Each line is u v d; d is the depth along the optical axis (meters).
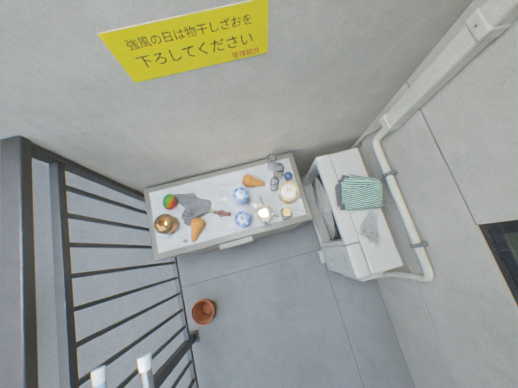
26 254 0.564
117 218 2.247
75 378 0.621
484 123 0.640
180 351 1.231
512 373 0.751
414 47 0.704
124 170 0.967
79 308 0.697
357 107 0.969
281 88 0.726
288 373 1.445
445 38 0.686
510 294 0.704
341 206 1.098
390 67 0.767
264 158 1.239
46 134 0.652
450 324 0.975
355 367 1.448
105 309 2.056
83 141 0.722
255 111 0.807
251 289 1.563
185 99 0.662
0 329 0.515
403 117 0.878
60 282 0.661
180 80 0.593
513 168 0.599
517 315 0.690
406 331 1.348
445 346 1.042
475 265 0.784
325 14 0.521
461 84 0.675
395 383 1.425
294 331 1.500
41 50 0.439
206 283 1.576
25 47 0.427
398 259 1.059
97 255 2.167
